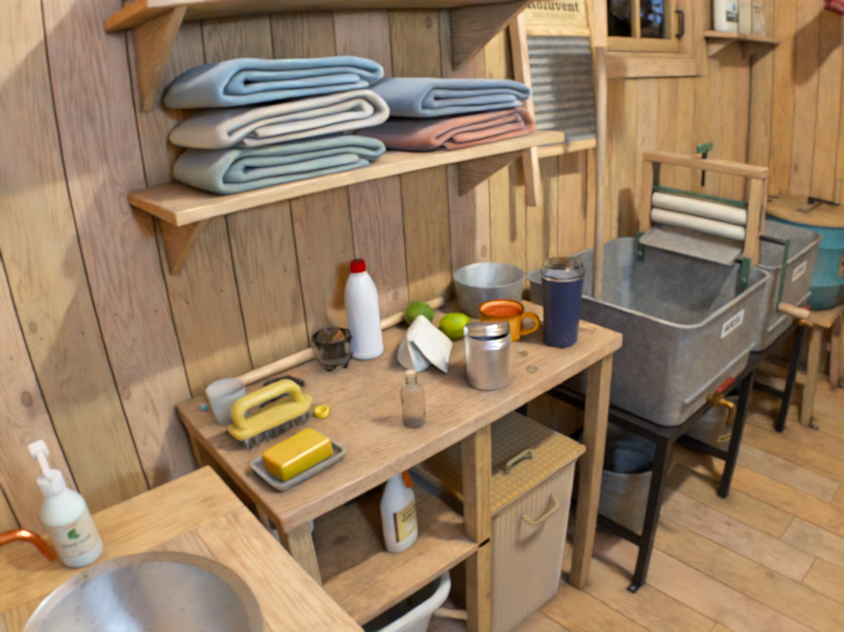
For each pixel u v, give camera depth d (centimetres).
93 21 88.9
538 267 180.7
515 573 144.2
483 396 115.5
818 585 151.3
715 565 166.4
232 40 106.2
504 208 164.7
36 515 104.0
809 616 142.0
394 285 147.6
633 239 191.9
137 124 100.0
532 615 158.4
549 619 156.5
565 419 213.4
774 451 212.2
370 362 130.5
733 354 156.3
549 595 161.4
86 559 69.2
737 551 170.0
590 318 152.3
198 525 77.4
